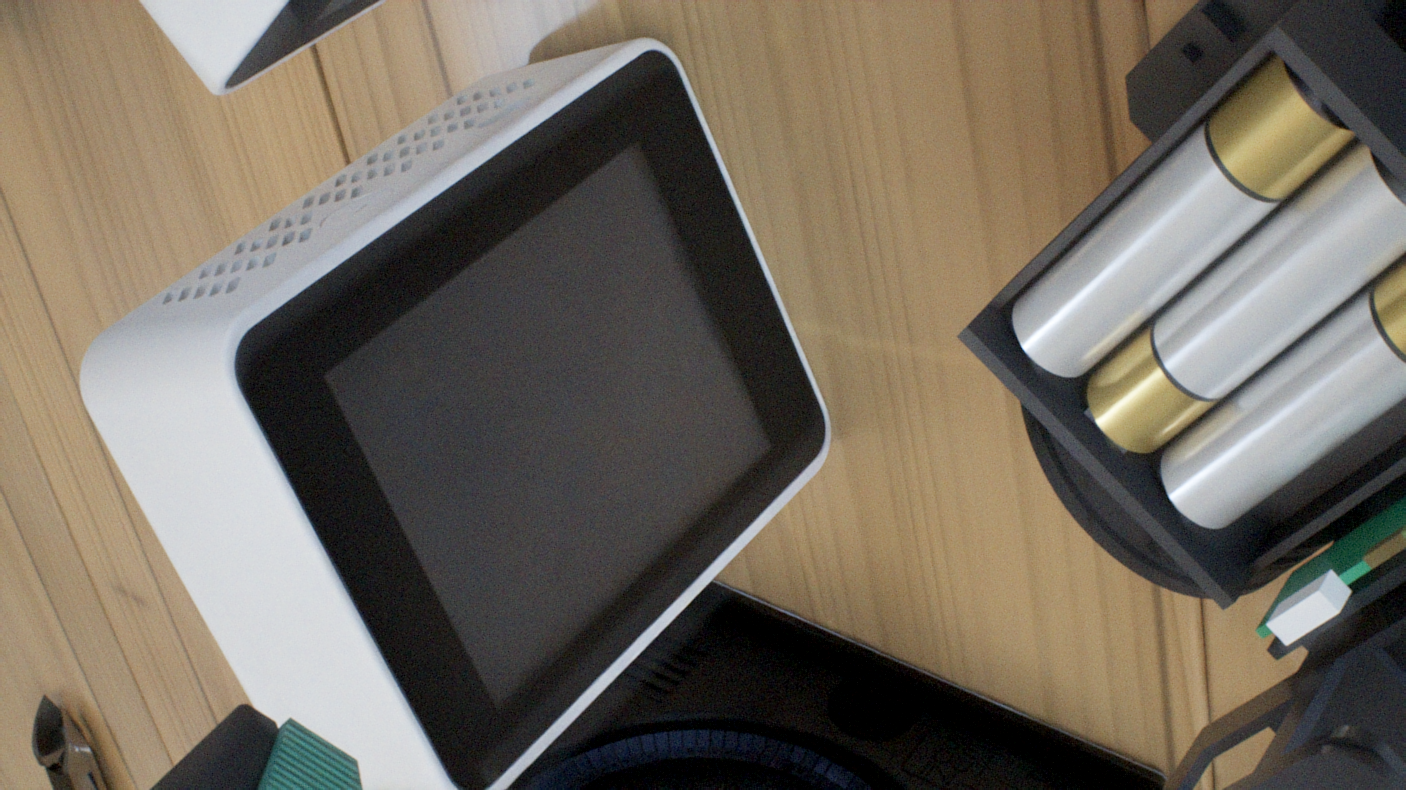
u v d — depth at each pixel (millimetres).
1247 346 190
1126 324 199
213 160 362
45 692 544
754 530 290
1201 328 192
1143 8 238
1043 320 203
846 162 277
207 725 491
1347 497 197
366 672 241
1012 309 212
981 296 275
